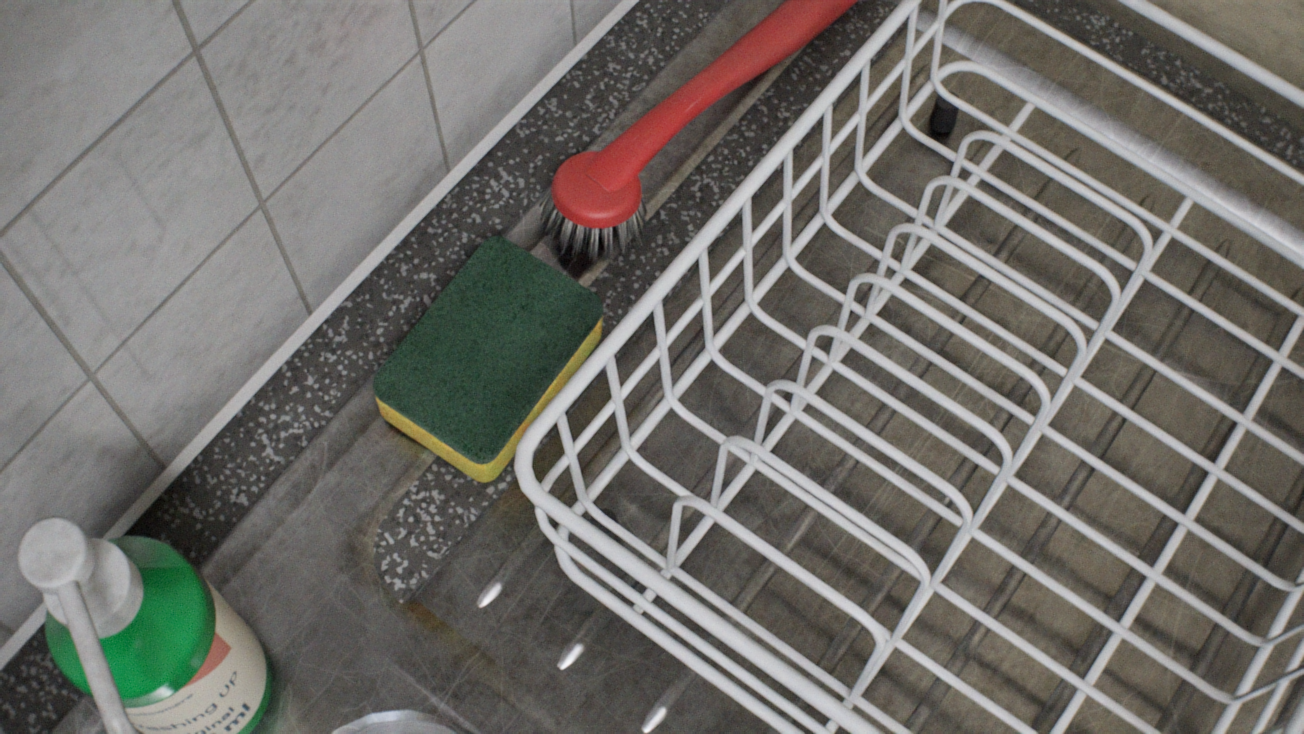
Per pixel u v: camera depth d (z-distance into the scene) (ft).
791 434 2.117
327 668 1.939
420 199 2.264
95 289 1.694
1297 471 2.078
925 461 2.095
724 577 2.017
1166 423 2.118
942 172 2.327
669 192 2.294
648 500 2.072
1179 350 2.174
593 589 1.921
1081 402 2.135
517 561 2.022
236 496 2.064
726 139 2.344
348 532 2.030
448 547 2.027
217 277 1.906
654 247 2.250
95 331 1.740
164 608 1.576
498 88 2.270
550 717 1.917
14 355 1.628
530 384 2.026
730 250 2.262
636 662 1.962
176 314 1.872
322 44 1.809
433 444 2.042
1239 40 2.384
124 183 1.631
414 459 2.081
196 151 1.715
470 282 2.086
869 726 1.538
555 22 2.302
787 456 2.101
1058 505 2.051
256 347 2.094
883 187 2.314
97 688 1.357
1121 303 2.024
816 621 1.986
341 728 1.902
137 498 2.039
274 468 2.084
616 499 2.073
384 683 1.929
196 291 1.882
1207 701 1.922
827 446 2.107
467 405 2.007
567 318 2.072
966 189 1.920
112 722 1.343
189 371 1.975
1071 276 2.236
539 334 2.059
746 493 2.075
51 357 1.692
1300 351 2.172
